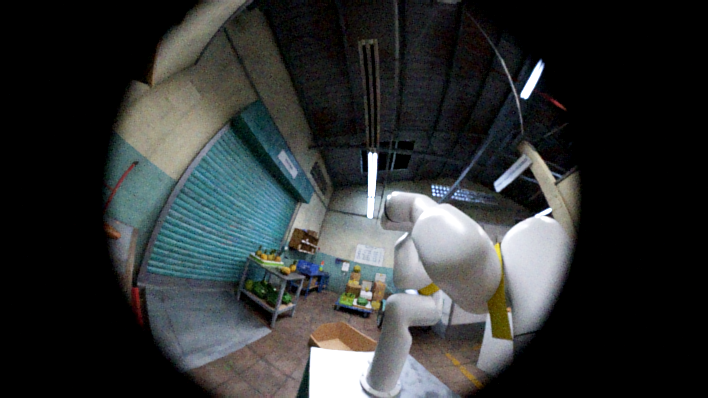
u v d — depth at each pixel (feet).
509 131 6.613
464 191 14.887
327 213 16.940
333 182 17.257
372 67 2.493
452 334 3.180
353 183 18.096
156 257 1.496
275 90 5.802
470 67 4.121
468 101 6.441
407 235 1.331
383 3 2.410
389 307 0.828
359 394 0.337
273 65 4.876
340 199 17.659
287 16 2.970
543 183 1.844
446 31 2.823
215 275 3.680
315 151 12.129
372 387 0.390
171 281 1.783
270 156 5.642
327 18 3.384
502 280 0.173
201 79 2.107
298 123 8.786
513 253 0.171
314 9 2.828
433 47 4.018
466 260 0.219
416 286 0.936
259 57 3.857
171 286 1.694
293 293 8.201
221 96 3.170
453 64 4.308
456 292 0.227
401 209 1.011
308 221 12.706
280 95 6.306
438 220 0.412
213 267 3.686
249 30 2.515
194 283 2.638
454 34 2.761
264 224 6.935
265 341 2.393
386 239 13.839
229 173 4.463
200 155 3.015
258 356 1.653
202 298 2.418
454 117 8.176
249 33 2.620
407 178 16.713
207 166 3.417
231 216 4.771
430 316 0.668
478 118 7.346
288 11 2.739
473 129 8.592
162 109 1.339
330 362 0.710
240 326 2.457
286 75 6.099
